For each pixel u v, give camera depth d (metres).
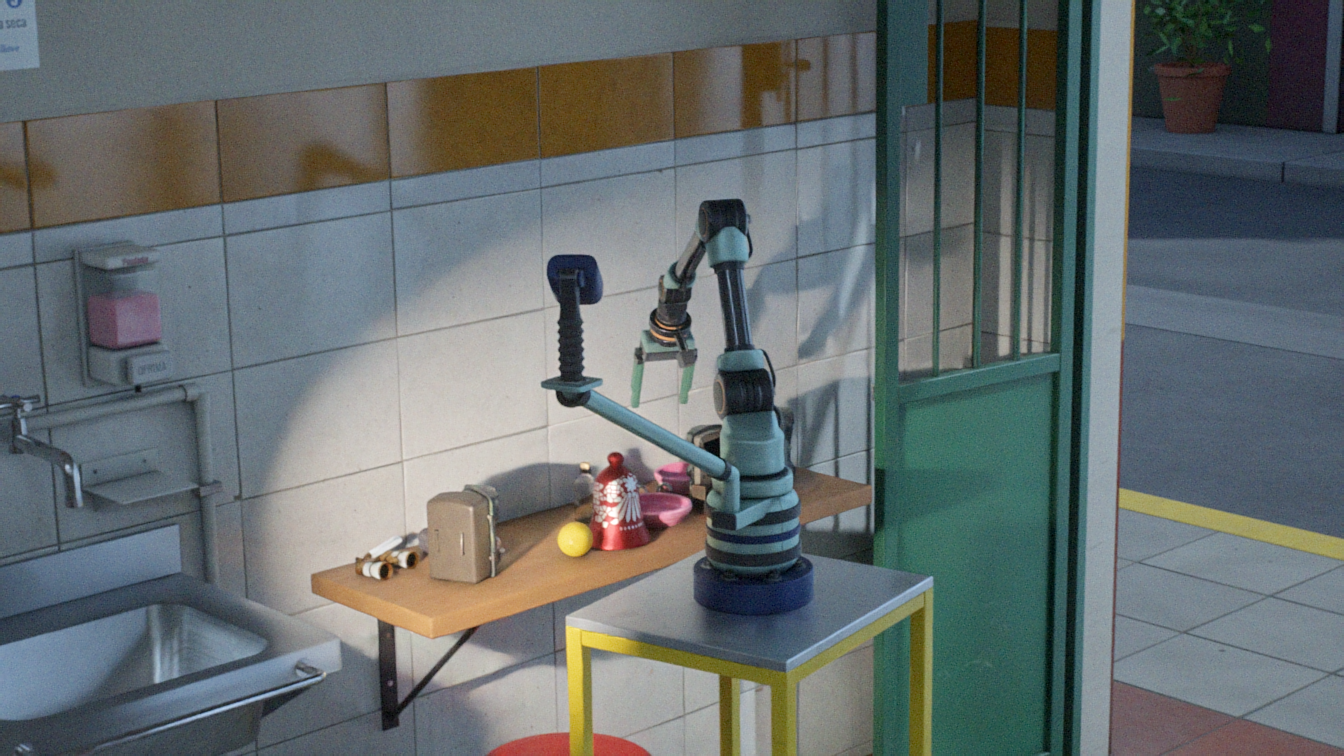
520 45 3.701
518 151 3.724
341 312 3.534
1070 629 4.632
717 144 4.032
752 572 3.279
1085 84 4.370
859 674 4.540
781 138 4.140
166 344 3.329
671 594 3.366
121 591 3.311
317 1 3.421
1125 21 4.457
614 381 3.954
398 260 3.593
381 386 3.610
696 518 3.816
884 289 4.129
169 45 3.262
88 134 3.188
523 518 3.835
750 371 3.307
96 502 3.276
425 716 3.783
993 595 4.458
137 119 3.237
